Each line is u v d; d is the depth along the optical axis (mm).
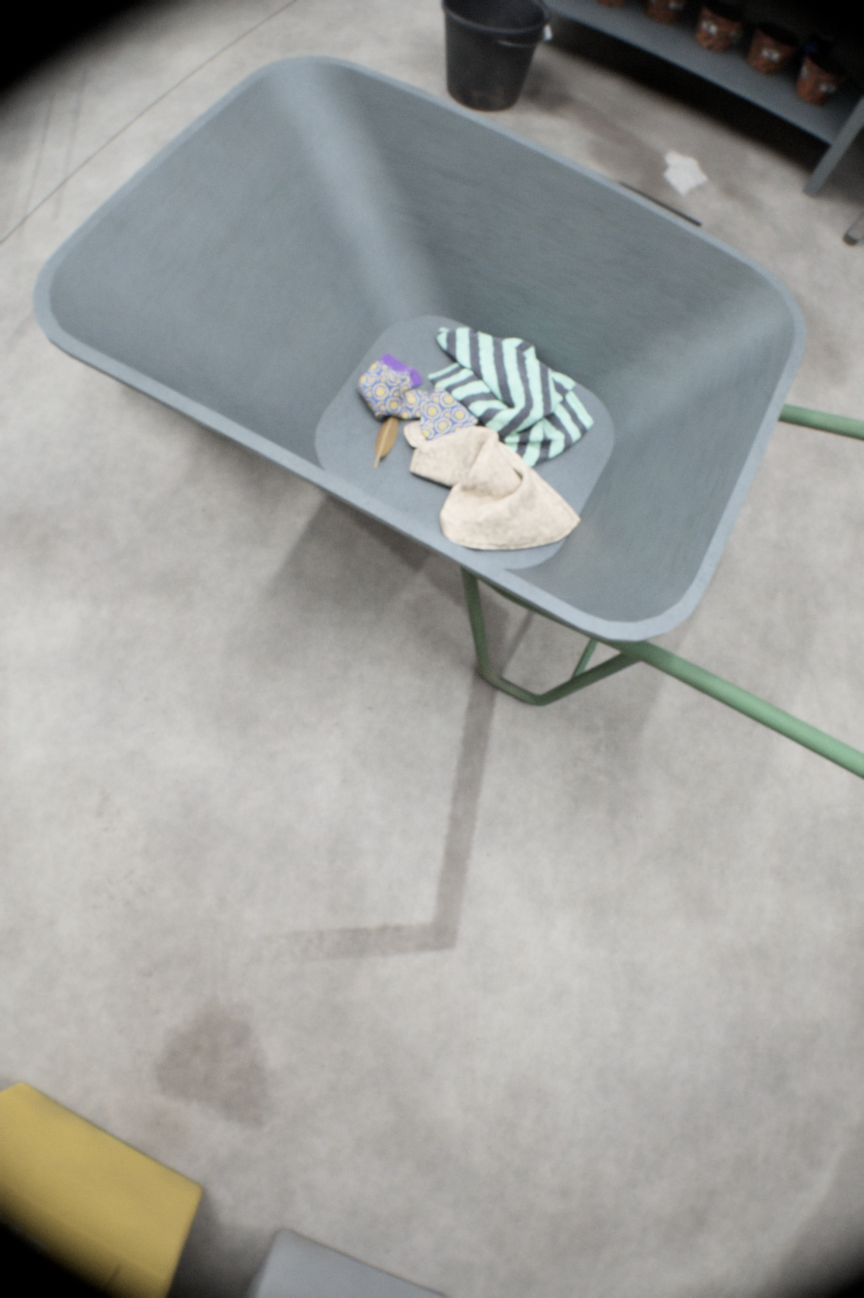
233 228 841
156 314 795
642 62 1851
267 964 1133
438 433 1003
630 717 1325
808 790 1336
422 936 1178
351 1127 1084
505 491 972
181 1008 1096
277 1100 1080
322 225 936
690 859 1272
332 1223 1038
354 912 1173
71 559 1258
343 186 933
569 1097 1140
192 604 1268
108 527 1283
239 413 883
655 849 1268
